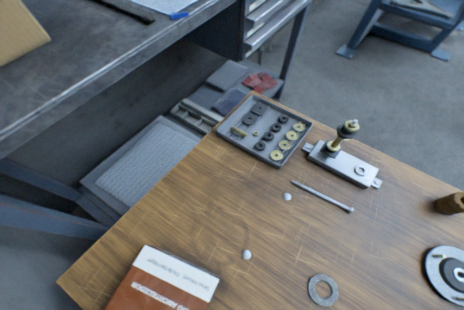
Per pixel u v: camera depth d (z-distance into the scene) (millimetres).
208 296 351
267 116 617
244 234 468
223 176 531
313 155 539
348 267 439
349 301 412
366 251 454
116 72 329
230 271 434
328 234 469
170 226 474
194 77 1258
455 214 492
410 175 537
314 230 473
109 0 376
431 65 1642
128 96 960
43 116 283
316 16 1937
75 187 1018
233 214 488
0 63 305
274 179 529
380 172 540
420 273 435
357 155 563
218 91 1262
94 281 423
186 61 1127
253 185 521
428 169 1226
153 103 1111
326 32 1826
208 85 1284
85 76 301
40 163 814
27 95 284
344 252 452
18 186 797
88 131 900
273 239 463
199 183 522
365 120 1387
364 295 417
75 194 925
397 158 1258
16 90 288
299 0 809
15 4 284
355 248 456
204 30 739
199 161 550
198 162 549
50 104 281
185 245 456
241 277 429
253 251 452
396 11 1345
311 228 475
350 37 1796
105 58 320
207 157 556
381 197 510
